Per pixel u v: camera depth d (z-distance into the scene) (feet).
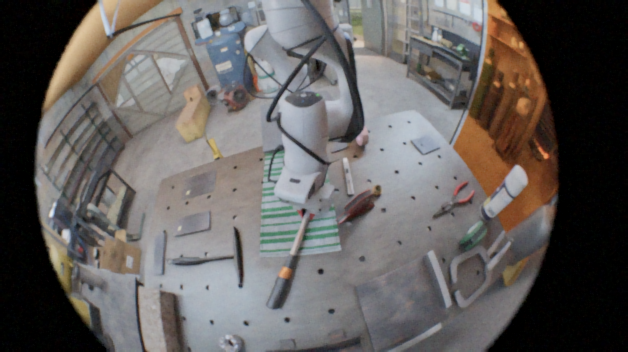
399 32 9.237
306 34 0.697
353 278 1.150
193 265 1.380
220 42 7.060
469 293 0.729
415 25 7.337
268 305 1.042
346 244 1.334
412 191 1.490
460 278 0.858
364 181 1.668
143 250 4.598
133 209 5.985
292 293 1.154
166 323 0.863
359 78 9.300
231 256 1.369
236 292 1.198
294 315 1.037
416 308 0.839
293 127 0.971
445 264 0.993
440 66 7.310
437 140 1.809
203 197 1.885
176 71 9.430
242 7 7.480
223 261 1.388
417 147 1.779
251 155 2.167
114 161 9.356
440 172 1.536
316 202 1.277
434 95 7.428
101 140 8.143
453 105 6.715
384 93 7.924
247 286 1.227
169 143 8.666
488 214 1.000
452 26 4.562
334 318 0.977
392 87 8.256
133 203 6.232
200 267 1.364
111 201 5.360
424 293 0.893
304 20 0.631
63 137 4.131
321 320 0.983
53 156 3.091
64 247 1.386
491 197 0.979
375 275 1.125
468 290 0.752
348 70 0.493
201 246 1.504
